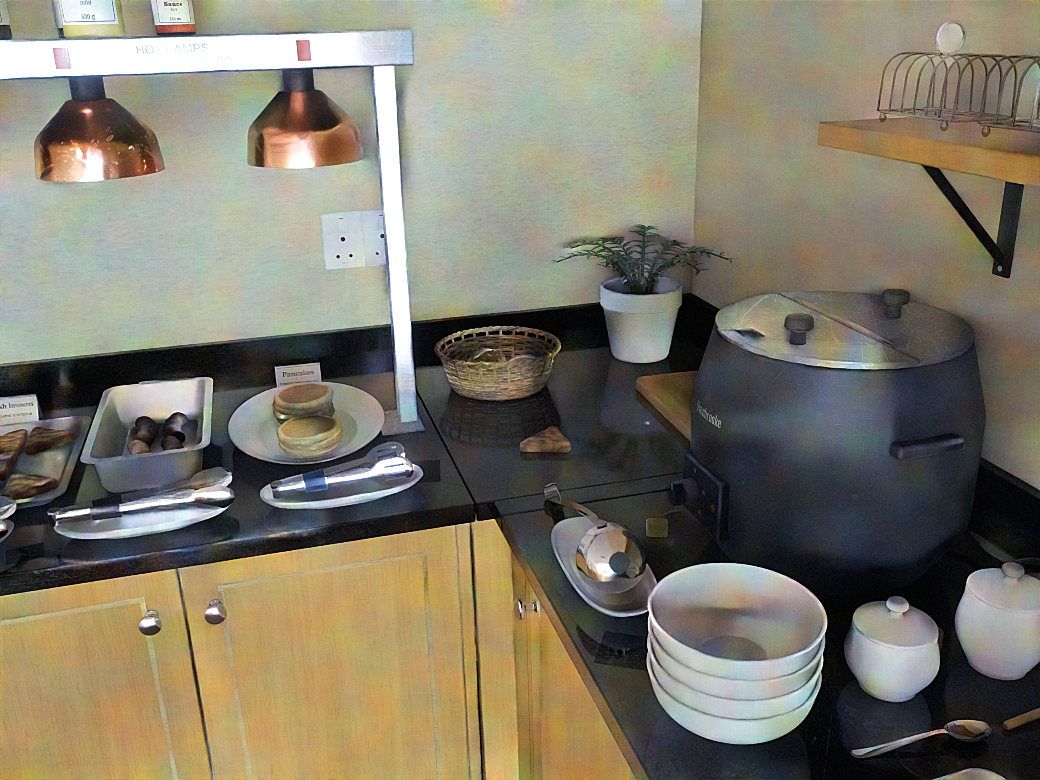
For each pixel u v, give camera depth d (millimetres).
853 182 1545
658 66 1984
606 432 1573
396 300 1548
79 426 1630
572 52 1927
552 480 1413
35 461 1521
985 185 1269
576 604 1111
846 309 1166
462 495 1375
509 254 2031
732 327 1109
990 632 941
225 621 1336
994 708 927
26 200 1748
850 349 1026
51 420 1630
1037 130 948
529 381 1706
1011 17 1194
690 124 2044
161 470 1402
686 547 1224
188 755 1393
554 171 1998
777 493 1046
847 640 954
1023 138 995
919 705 934
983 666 965
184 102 1765
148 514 1331
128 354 1866
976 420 1043
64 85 1704
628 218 2077
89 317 1844
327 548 1344
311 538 1301
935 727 904
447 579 1414
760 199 1833
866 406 992
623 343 1878
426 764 1515
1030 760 861
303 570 1345
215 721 1387
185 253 1853
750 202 1872
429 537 1382
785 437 1022
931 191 1371
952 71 1303
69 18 1232
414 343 2017
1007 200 1227
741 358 1061
